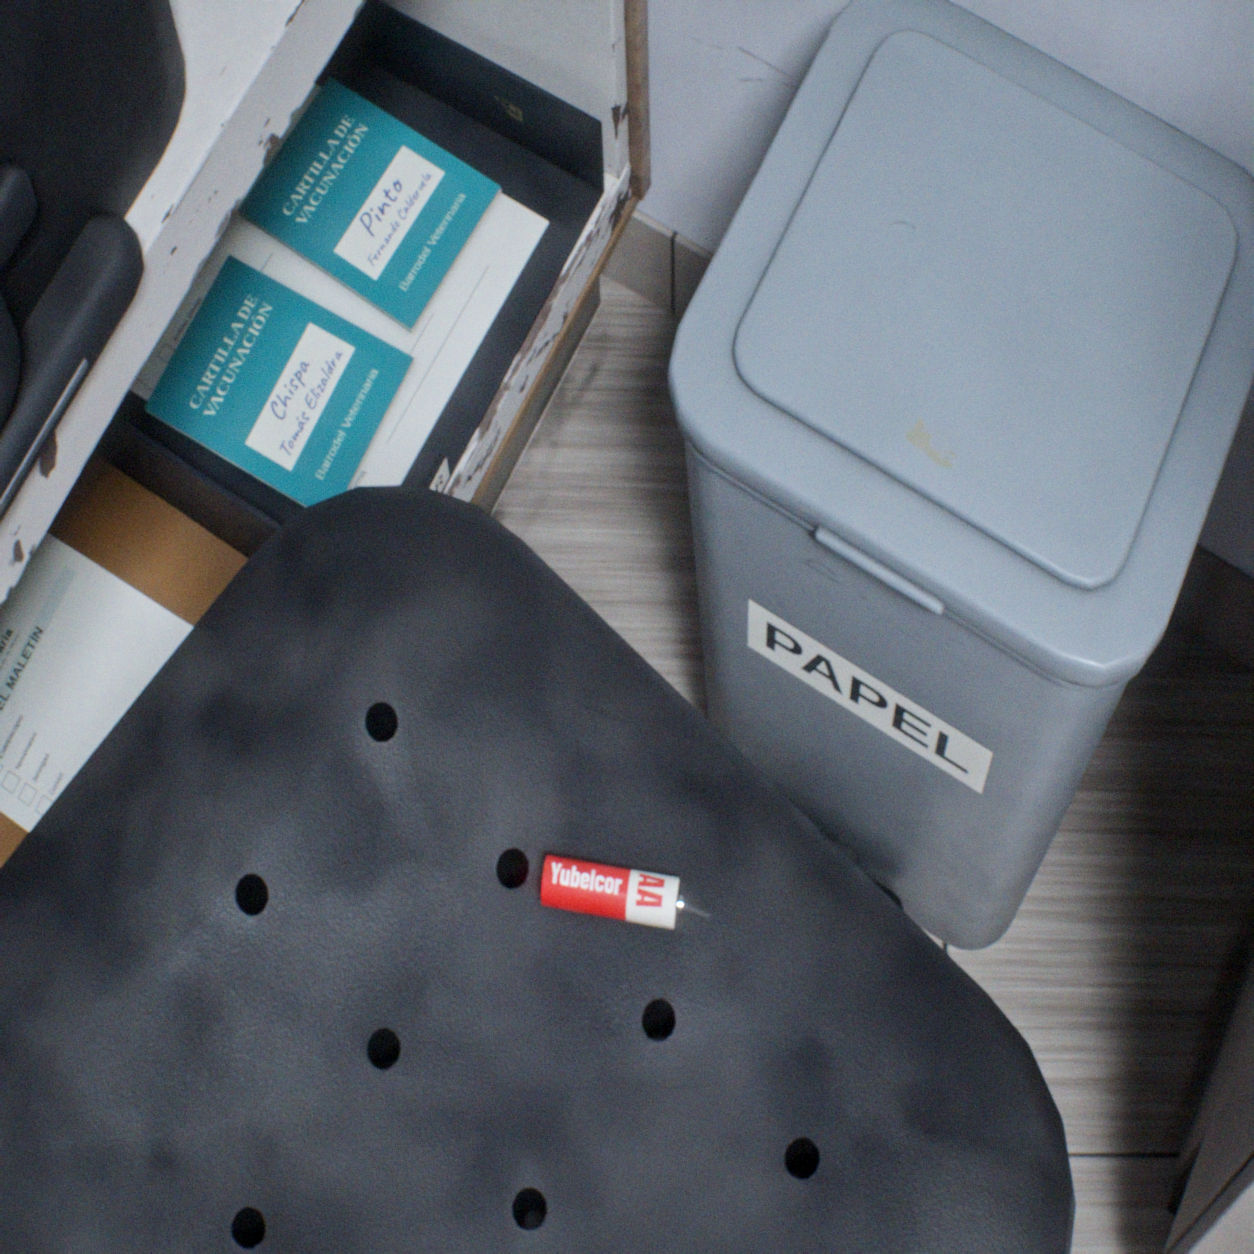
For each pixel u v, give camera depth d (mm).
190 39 836
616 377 1454
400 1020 693
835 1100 669
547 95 1271
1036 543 929
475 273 1291
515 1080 684
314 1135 679
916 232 993
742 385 971
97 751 722
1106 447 947
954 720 1041
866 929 696
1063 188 1001
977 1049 677
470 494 1270
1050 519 934
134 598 1217
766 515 995
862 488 949
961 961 1292
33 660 1203
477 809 717
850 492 949
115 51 747
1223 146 1040
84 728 1186
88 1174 667
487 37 1286
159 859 702
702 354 978
